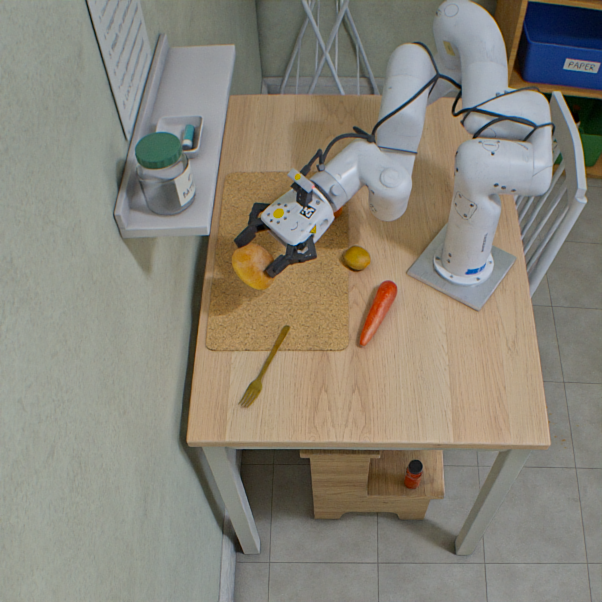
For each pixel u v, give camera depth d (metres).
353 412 1.305
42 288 0.676
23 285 0.631
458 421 1.302
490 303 1.398
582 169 1.387
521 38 2.107
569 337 2.254
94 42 0.748
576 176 1.386
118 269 0.922
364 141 1.172
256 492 2.049
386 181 1.158
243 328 1.363
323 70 2.476
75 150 0.732
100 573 0.882
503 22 2.082
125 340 0.970
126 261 0.957
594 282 2.338
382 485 1.800
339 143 1.556
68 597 0.771
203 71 1.031
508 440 1.290
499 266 1.417
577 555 1.995
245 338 1.355
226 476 1.474
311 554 1.987
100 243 0.843
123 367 0.966
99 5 0.733
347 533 2.010
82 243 0.780
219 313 1.375
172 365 1.263
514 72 2.187
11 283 0.605
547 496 2.057
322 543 1.998
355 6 2.208
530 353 1.357
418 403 1.314
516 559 1.989
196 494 1.507
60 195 0.702
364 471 1.710
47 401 0.704
